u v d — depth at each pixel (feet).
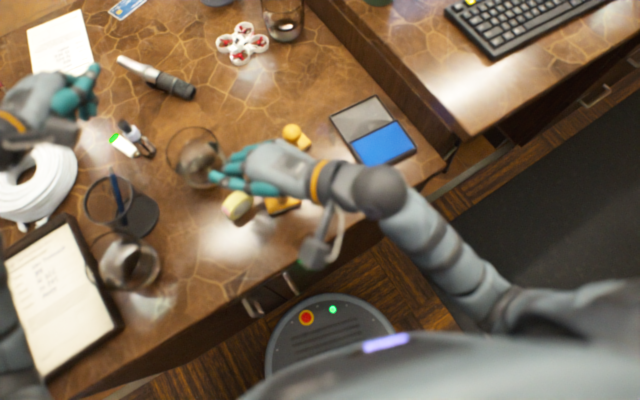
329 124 2.134
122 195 1.912
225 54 2.374
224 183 1.463
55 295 1.778
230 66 2.332
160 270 1.834
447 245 1.234
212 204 1.965
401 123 2.120
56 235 1.904
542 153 4.887
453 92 1.803
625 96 5.213
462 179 4.775
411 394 0.390
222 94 2.247
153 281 1.813
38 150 1.925
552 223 4.481
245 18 2.497
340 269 4.383
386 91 2.211
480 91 1.801
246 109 2.196
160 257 1.860
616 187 4.635
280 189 1.383
